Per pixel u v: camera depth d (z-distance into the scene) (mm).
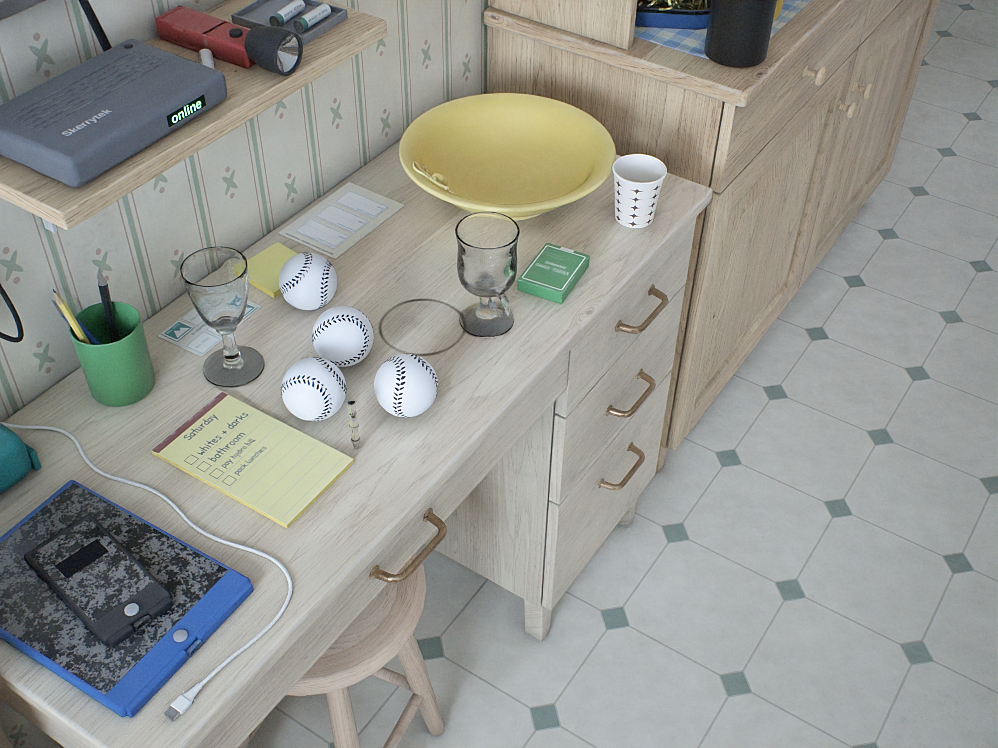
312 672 1359
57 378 1315
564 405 1515
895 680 1895
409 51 1650
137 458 1229
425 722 1786
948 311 2604
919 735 1822
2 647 1054
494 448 1358
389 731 1809
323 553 1140
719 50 1635
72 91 1077
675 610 1988
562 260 1471
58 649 1038
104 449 1238
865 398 2389
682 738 1809
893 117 2626
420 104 1728
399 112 1689
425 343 1375
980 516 2158
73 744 1077
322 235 1528
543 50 1764
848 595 2018
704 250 1814
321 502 1188
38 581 1093
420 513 1251
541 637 1927
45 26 1118
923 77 3407
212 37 1186
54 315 1273
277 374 1330
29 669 1038
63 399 1293
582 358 1493
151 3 1217
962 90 3353
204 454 1227
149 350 1356
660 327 1729
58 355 1302
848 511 2161
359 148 1639
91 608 1058
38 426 1255
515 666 1899
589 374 1541
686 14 1706
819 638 1951
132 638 1048
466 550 1868
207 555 1120
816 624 1972
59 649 1038
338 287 1451
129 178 1043
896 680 1895
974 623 1981
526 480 1660
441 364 1348
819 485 2208
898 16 2266
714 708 1849
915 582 2042
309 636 1141
